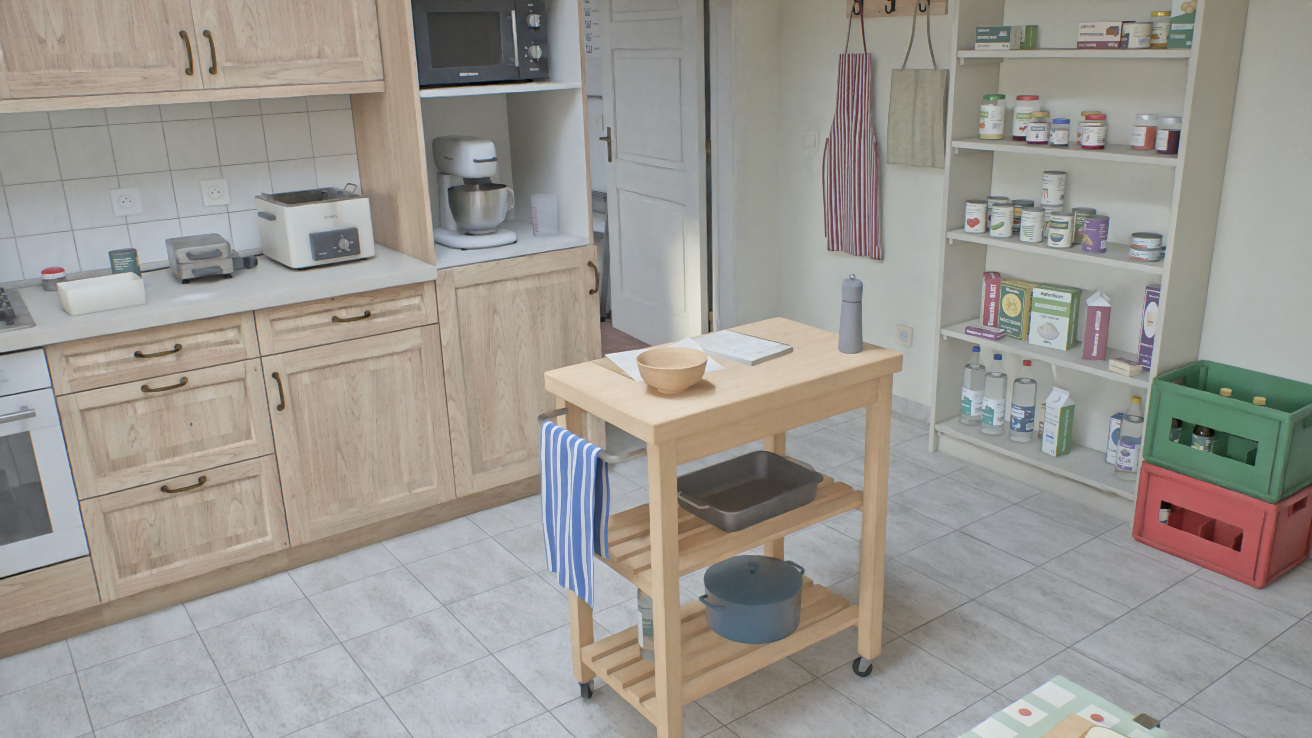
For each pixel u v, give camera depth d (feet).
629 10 16.225
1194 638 8.892
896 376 14.218
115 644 9.285
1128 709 8.004
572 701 8.300
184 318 9.066
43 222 9.953
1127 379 10.514
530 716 8.132
